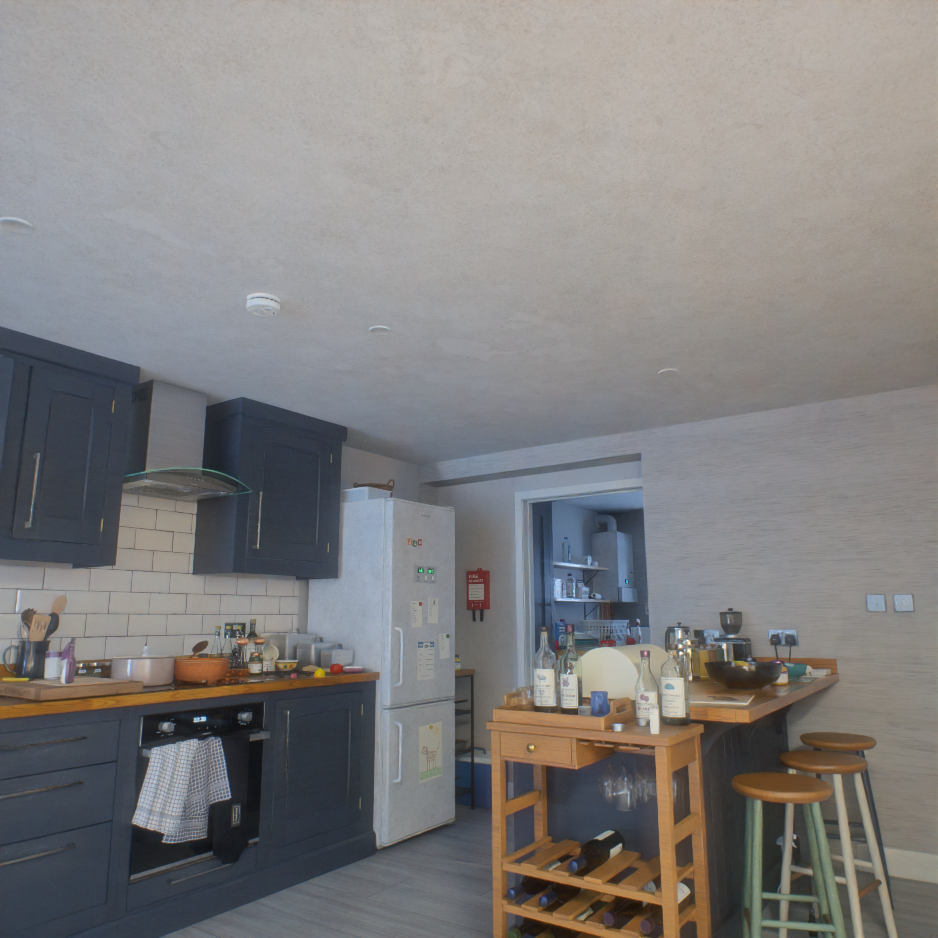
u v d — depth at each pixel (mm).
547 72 1506
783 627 3788
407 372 3360
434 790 4057
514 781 2680
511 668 4928
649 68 1496
